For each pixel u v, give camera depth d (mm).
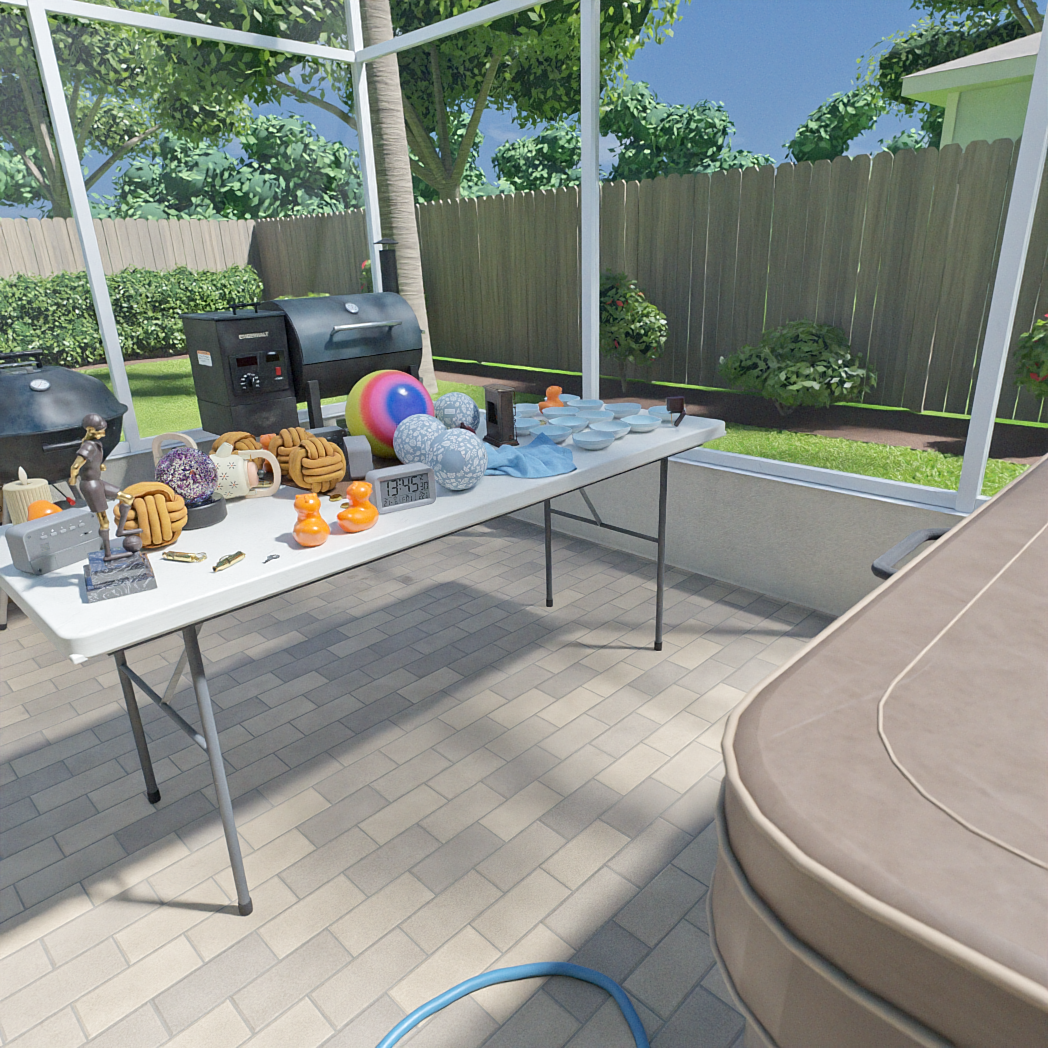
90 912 1562
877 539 2493
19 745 2111
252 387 3015
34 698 2336
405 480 1592
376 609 2835
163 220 10752
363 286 8731
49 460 2551
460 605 2843
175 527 1419
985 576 733
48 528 1332
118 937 1502
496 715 2163
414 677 2372
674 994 1346
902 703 538
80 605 1208
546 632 2621
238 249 11574
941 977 368
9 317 9026
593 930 1476
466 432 1678
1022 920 364
